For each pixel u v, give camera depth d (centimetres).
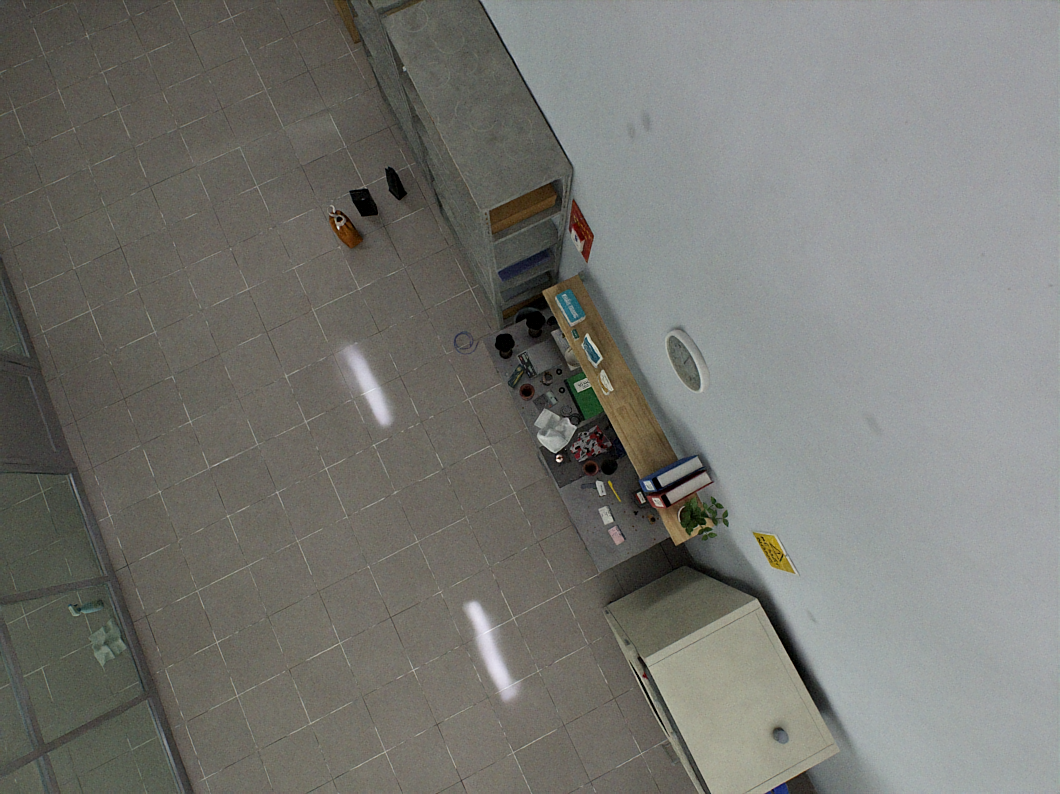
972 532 132.6
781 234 148.1
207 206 486.2
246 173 491.1
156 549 438.3
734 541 307.2
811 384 167.2
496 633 425.3
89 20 518.5
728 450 253.8
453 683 419.7
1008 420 109.3
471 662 422.0
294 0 519.8
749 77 132.5
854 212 121.5
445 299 469.9
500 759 410.8
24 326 467.5
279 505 442.9
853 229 124.0
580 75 218.4
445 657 422.8
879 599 188.2
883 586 181.9
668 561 432.8
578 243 315.0
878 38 98.3
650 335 281.0
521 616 427.2
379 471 446.6
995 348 104.8
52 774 320.9
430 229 480.5
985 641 146.6
